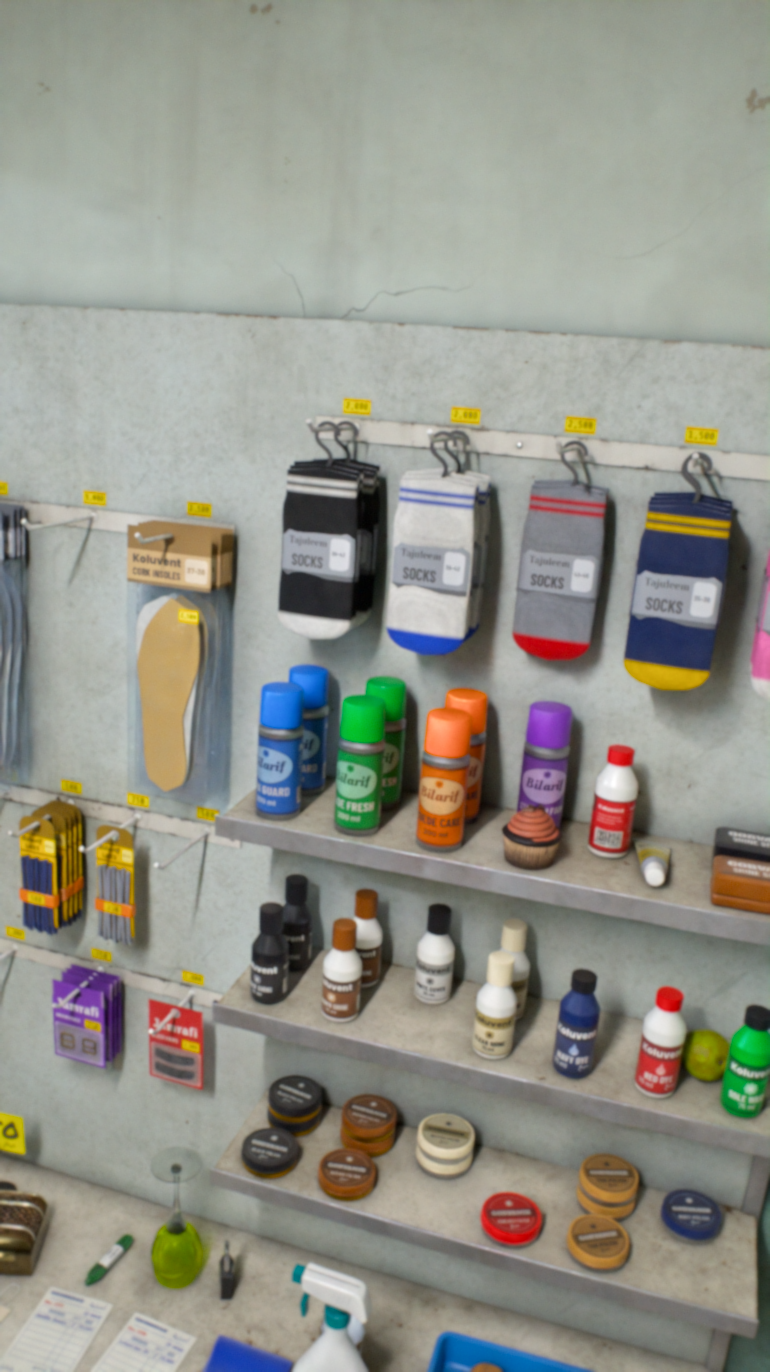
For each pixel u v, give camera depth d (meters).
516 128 1.138
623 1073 1.232
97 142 1.281
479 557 1.203
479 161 1.158
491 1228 1.288
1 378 1.379
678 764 1.243
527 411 1.191
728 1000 1.299
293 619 1.218
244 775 1.422
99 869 1.451
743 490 1.144
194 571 1.278
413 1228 1.299
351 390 1.245
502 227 1.169
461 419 1.215
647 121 1.098
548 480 1.174
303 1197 1.339
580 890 1.117
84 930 1.574
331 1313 1.241
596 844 1.202
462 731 1.154
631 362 1.145
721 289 1.119
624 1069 1.240
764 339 1.119
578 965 1.348
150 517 1.362
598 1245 1.269
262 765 1.230
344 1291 1.227
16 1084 1.702
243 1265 1.576
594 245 1.146
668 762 1.246
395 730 1.266
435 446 1.229
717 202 1.098
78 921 1.573
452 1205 1.350
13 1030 1.672
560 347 1.163
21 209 1.333
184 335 1.289
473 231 1.179
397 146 1.179
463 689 1.258
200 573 1.277
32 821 1.442
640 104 1.096
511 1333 1.489
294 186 1.225
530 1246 1.292
